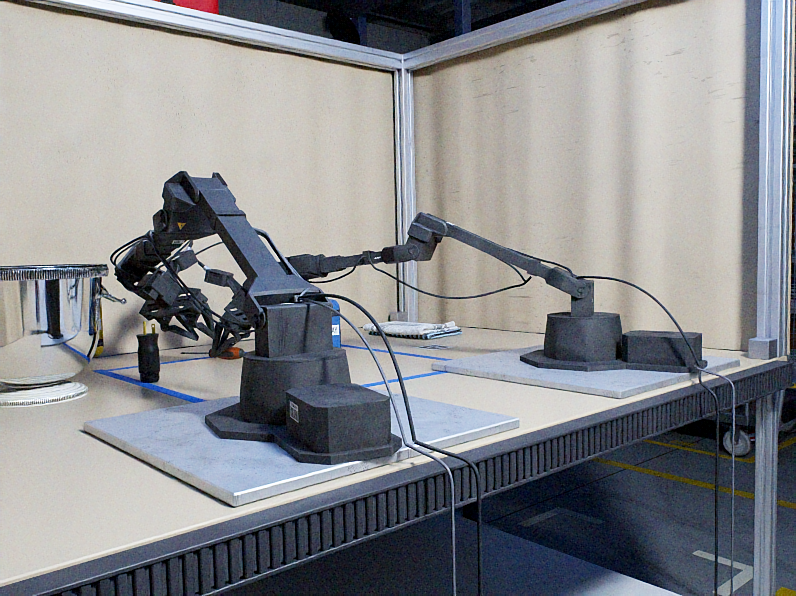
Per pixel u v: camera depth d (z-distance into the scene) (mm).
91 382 1242
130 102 1590
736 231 1420
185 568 538
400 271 2101
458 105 1948
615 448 918
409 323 1856
